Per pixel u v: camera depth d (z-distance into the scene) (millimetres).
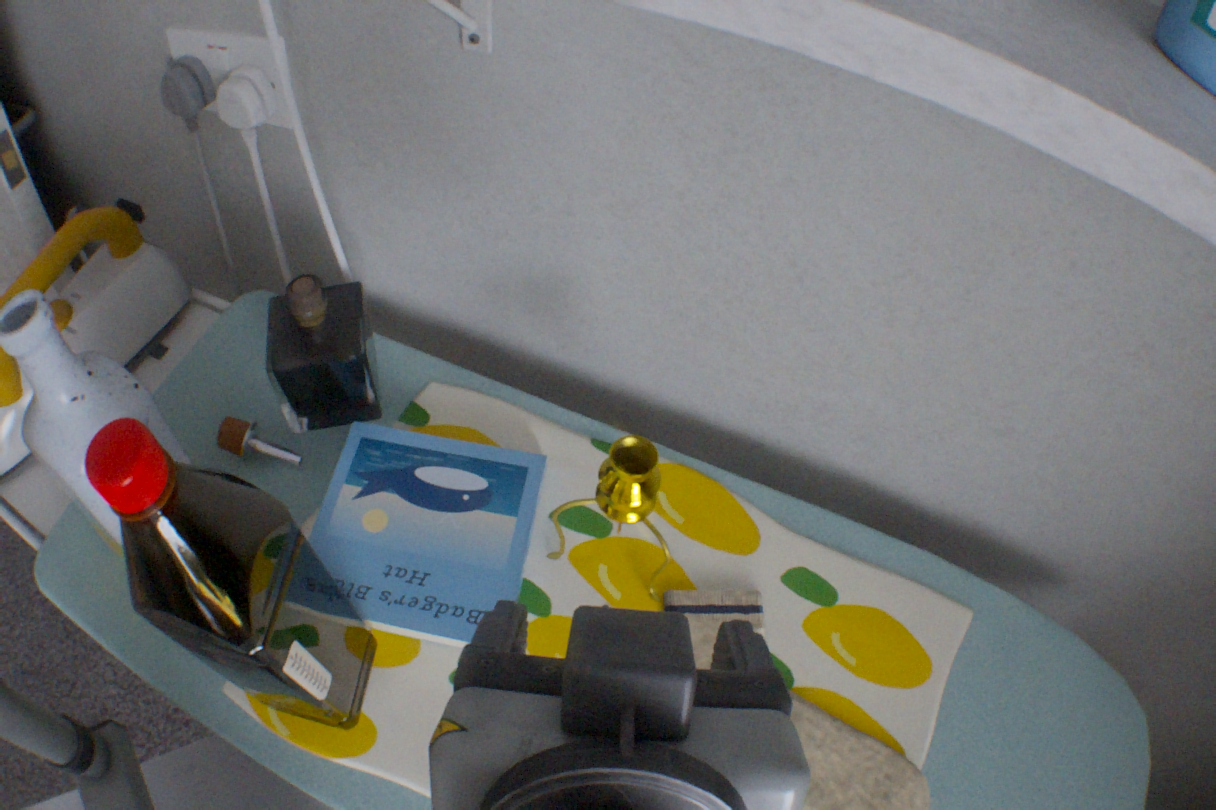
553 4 396
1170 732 723
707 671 213
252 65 499
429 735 437
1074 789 432
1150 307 375
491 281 603
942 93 166
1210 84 180
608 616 197
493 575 489
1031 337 434
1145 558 528
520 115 467
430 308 662
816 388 550
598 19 394
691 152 442
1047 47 165
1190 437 423
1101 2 218
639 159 460
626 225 506
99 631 439
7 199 608
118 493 218
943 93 166
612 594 508
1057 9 193
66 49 570
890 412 537
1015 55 155
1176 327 374
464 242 580
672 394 621
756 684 206
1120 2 229
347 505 508
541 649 480
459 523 510
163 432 413
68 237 500
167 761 441
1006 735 459
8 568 1271
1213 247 325
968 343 461
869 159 396
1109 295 384
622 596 508
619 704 172
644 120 437
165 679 429
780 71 378
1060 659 497
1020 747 454
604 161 472
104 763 307
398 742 431
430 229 583
